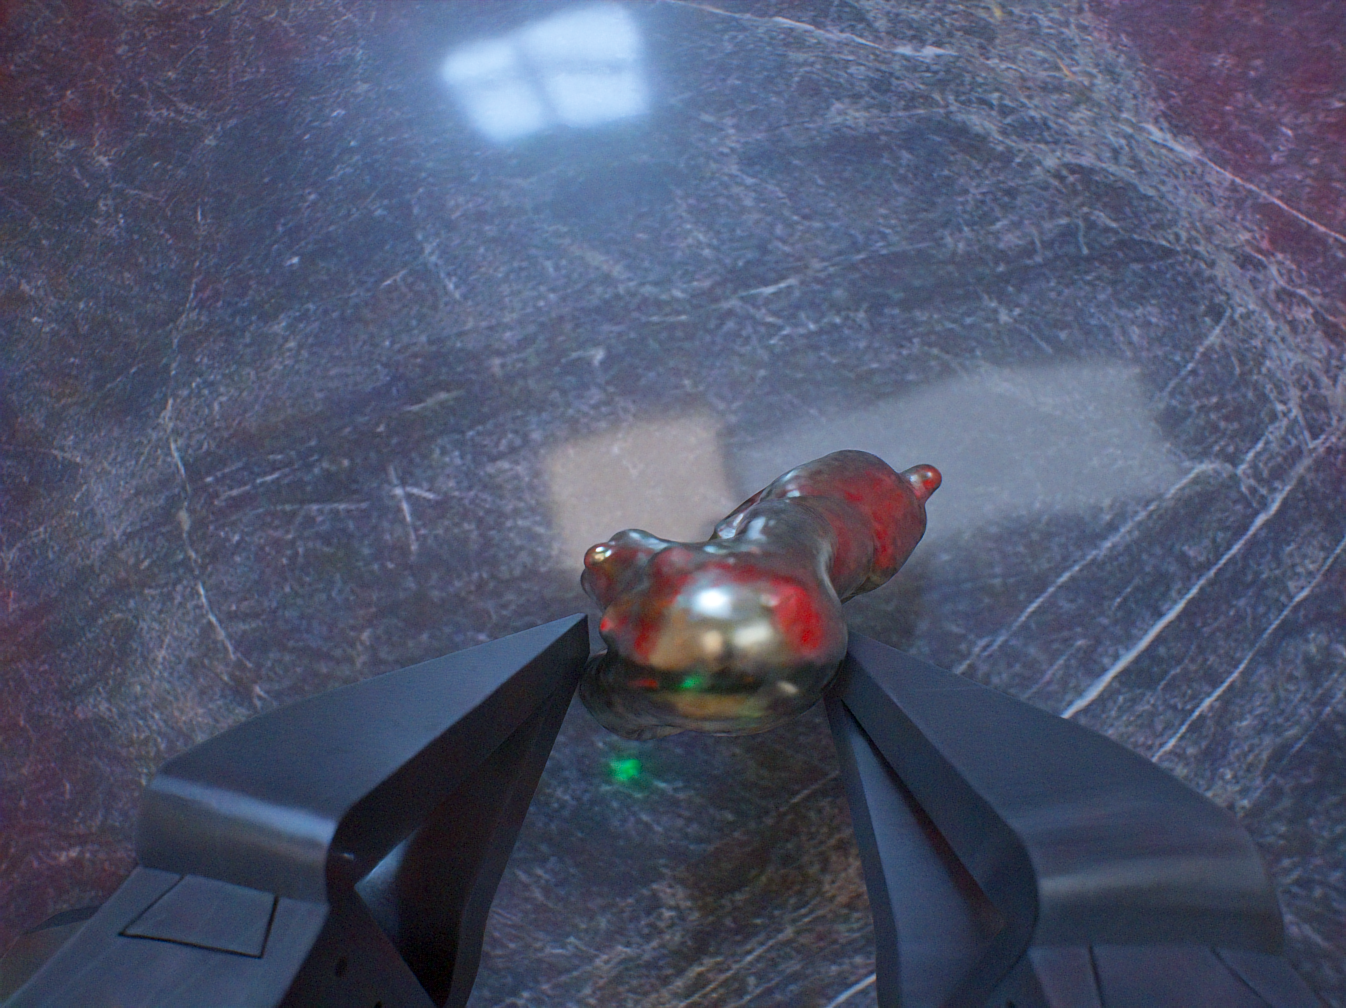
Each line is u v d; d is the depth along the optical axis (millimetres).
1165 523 161
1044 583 163
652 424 177
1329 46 169
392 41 202
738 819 165
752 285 179
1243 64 171
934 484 161
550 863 168
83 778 185
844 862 161
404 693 78
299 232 195
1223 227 167
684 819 166
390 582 180
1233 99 170
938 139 178
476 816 87
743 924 161
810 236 179
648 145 186
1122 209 171
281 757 58
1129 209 171
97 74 217
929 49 182
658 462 176
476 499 180
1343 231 163
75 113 216
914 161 178
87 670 188
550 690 104
